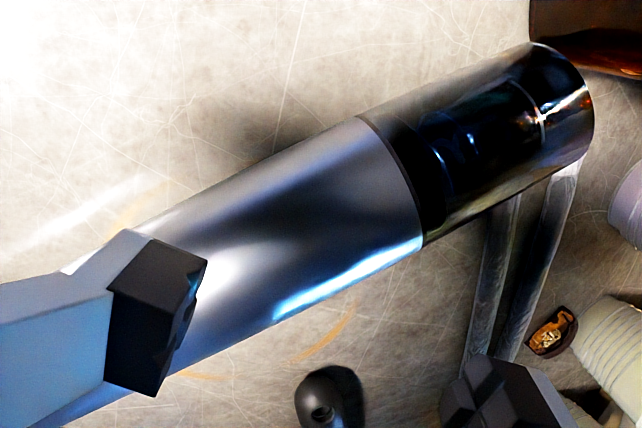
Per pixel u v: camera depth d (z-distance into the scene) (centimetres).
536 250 20.4
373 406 24.3
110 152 11.9
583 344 26.7
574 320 24.7
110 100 11.2
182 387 18.2
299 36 12.0
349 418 24.2
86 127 11.3
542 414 5.5
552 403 5.8
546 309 25.4
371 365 21.8
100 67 10.6
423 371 24.0
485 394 6.3
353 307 18.9
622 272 27.0
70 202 12.3
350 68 13.1
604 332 25.5
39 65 10.0
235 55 11.7
